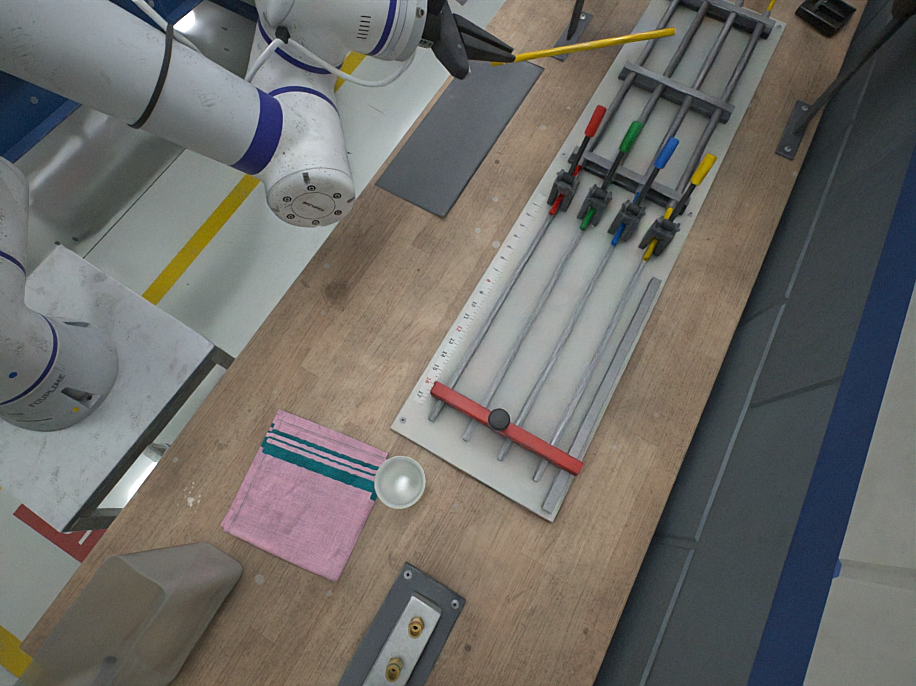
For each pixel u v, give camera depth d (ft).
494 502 2.288
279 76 1.750
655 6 3.312
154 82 1.296
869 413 1.453
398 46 1.795
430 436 2.343
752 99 3.113
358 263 2.681
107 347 2.672
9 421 2.475
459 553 2.213
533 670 2.070
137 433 2.598
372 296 2.618
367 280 2.648
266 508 2.243
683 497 2.317
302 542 2.199
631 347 2.509
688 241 2.765
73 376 2.463
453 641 2.099
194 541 2.209
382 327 2.562
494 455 2.319
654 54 3.170
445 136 2.972
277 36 1.598
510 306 2.571
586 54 3.211
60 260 2.920
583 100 3.084
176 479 2.294
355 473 2.301
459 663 2.073
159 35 1.312
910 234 1.711
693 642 1.682
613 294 2.605
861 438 1.432
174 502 2.261
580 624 2.129
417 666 2.038
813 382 1.804
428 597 2.123
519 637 2.109
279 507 2.246
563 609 2.147
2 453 2.551
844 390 1.614
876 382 1.493
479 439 2.342
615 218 2.591
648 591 2.167
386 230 2.752
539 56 2.195
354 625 2.112
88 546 4.947
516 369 2.460
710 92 3.074
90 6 1.171
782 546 1.512
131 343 2.760
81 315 2.809
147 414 2.631
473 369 2.455
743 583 1.595
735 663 1.445
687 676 1.619
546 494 2.266
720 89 3.084
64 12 1.127
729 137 2.961
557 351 2.456
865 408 1.480
